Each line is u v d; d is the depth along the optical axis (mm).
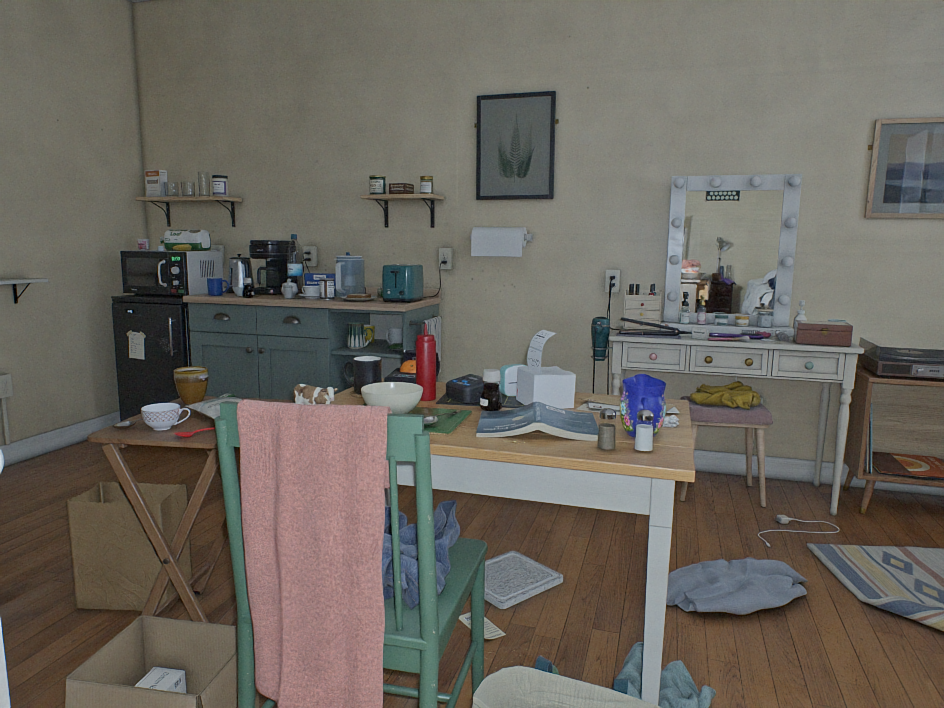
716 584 2180
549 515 2911
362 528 1129
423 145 3692
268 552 1188
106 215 3999
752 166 3233
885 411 3194
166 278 3760
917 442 3175
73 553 2105
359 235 3886
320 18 3754
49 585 2273
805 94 3122
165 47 4068
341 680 1186
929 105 2988
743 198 3193
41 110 3553
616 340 3074
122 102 4064
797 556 2550
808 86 3113
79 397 3890
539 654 1921
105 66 3929
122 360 3842
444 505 1517
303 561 1158
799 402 3334
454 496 3117
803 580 2304
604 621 2094
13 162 3421
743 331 3185
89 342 3934
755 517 2915
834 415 3297
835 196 3150
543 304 3633
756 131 3205
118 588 2119
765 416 2964
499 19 3472
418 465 1111
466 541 1608
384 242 3848
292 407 1132
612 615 2128
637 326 3321
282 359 3550
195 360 3704
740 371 2955
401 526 1566
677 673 1716
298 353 3516
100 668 1527
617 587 2303
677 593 2217
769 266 3205
